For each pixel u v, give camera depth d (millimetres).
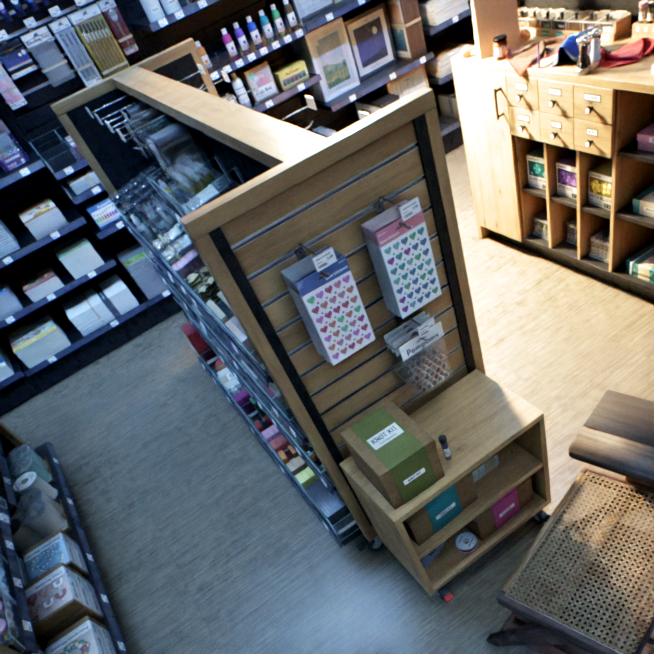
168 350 3615
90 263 3500
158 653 2229
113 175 2479
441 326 1588
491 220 3279
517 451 1935
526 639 1654
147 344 3729
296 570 2305
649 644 1707
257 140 1372
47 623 2050
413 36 3805
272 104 3538
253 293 1334
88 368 3733
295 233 1313
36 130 3282
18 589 1890
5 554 1996
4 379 3522
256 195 1208
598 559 1506
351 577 2218
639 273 2683
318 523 2427
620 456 1416
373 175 1334
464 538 2019
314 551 2341
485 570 2088
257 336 1402
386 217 1367
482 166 3053
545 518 2069
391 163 1341
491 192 3125
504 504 1961
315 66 3676
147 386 3421
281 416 1823
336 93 3840
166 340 3699
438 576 1979
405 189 1403
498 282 3163
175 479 2837
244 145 1398
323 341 1411
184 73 2406
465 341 1813
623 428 1462
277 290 1371
